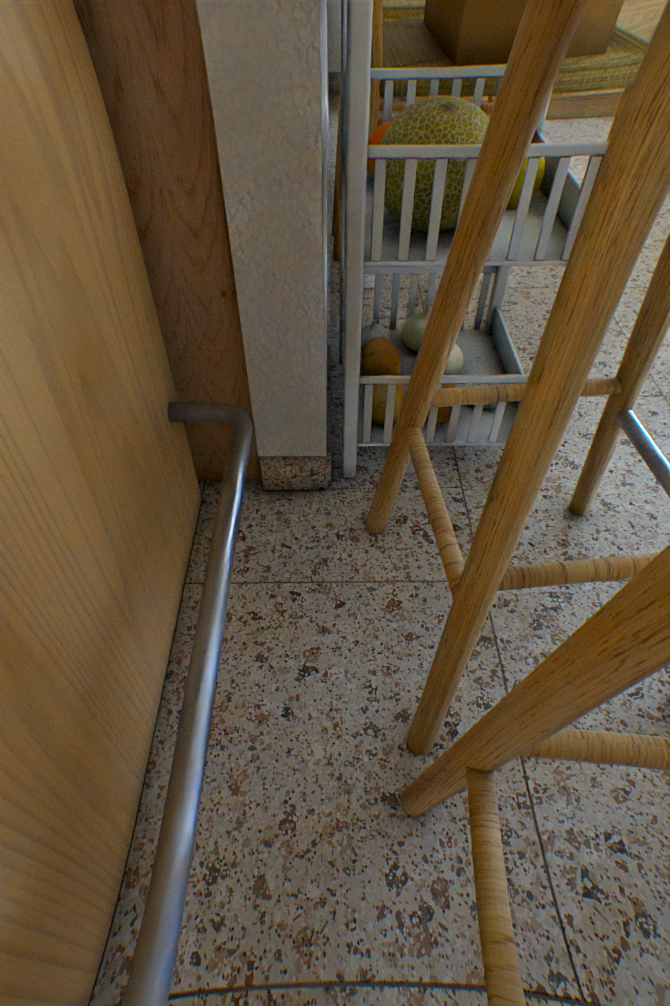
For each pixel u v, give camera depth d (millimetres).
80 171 474
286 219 622
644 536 852
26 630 385
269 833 591
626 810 607
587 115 2233
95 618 497
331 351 1179
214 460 900
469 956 531
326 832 591
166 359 713
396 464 729
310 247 644
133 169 606
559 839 589
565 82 886
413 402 647
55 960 450
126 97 563
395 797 613
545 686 304
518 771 631
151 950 363
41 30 434
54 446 425
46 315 414
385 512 812
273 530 859
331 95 2485
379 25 839
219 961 528
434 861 575
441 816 601
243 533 855
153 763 637
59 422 433
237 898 555
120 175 563
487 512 442
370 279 1384
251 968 525
